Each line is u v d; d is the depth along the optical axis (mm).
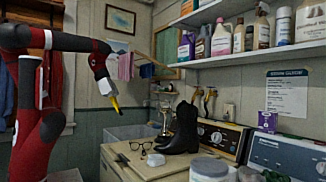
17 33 706
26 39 728
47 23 1568
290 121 936
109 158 1030
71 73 1667
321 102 833
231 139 1021
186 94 1623
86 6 1746
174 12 1802
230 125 1073
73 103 1683
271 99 1015
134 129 1989
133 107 2051
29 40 736
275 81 999
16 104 1461
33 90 729
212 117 1368
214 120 1232
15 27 707
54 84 1473
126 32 1969
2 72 1273
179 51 1458
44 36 772
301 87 898
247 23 1148
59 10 1517
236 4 1059
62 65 1520
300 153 754
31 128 725
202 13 1200
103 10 1839
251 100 1115
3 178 1427
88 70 1770
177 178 769
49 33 789
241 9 1122
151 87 1980
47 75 1452
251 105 1114
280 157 804
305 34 733
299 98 904
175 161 899
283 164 786
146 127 1978
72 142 1699
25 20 1481
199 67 1410
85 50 911
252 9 1117
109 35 1881
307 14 729
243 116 1157
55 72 1475
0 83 1250
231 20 1247
